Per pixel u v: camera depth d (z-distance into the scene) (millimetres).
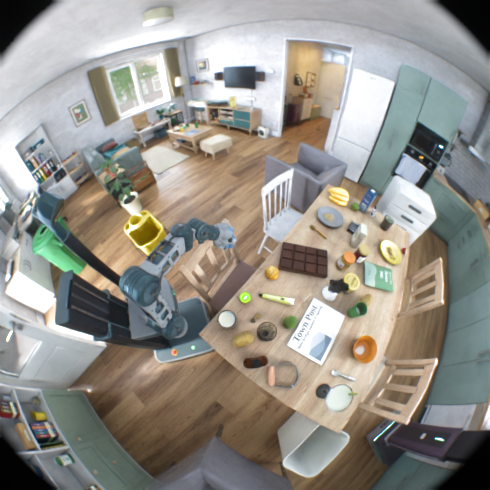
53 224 324
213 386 1150
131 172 2592
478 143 722
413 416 688
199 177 2710
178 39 2384
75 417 539
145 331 734
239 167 2847
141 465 571
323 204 1231
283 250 965
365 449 637
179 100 3970
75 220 2314
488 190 953
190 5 788
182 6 770
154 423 897
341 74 3495
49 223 308
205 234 600
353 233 1054
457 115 715
